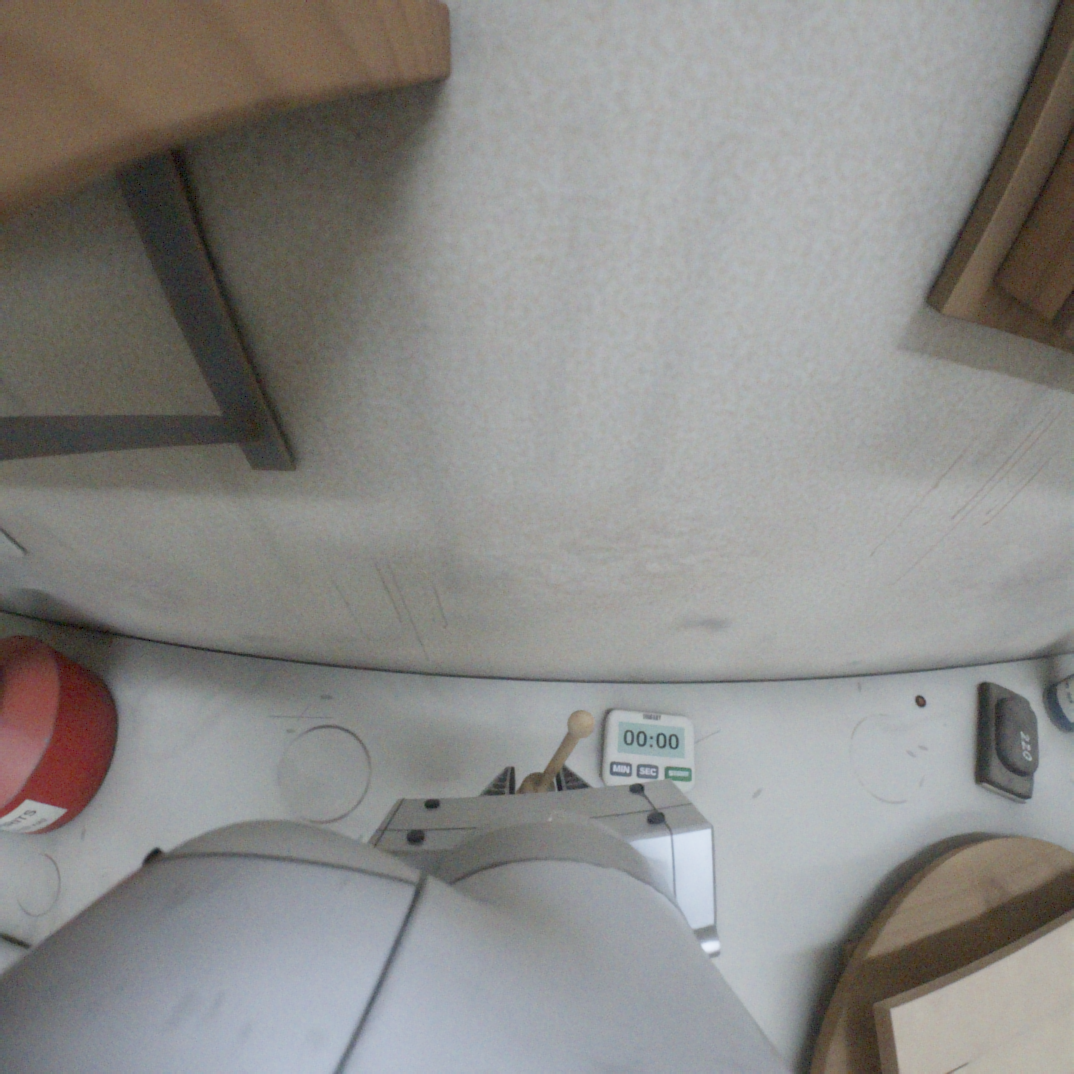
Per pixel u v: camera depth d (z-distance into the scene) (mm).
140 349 159
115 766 336
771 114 100
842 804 353
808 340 155
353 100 100
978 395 165
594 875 87
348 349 165
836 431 188
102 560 298
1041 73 70
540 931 63
